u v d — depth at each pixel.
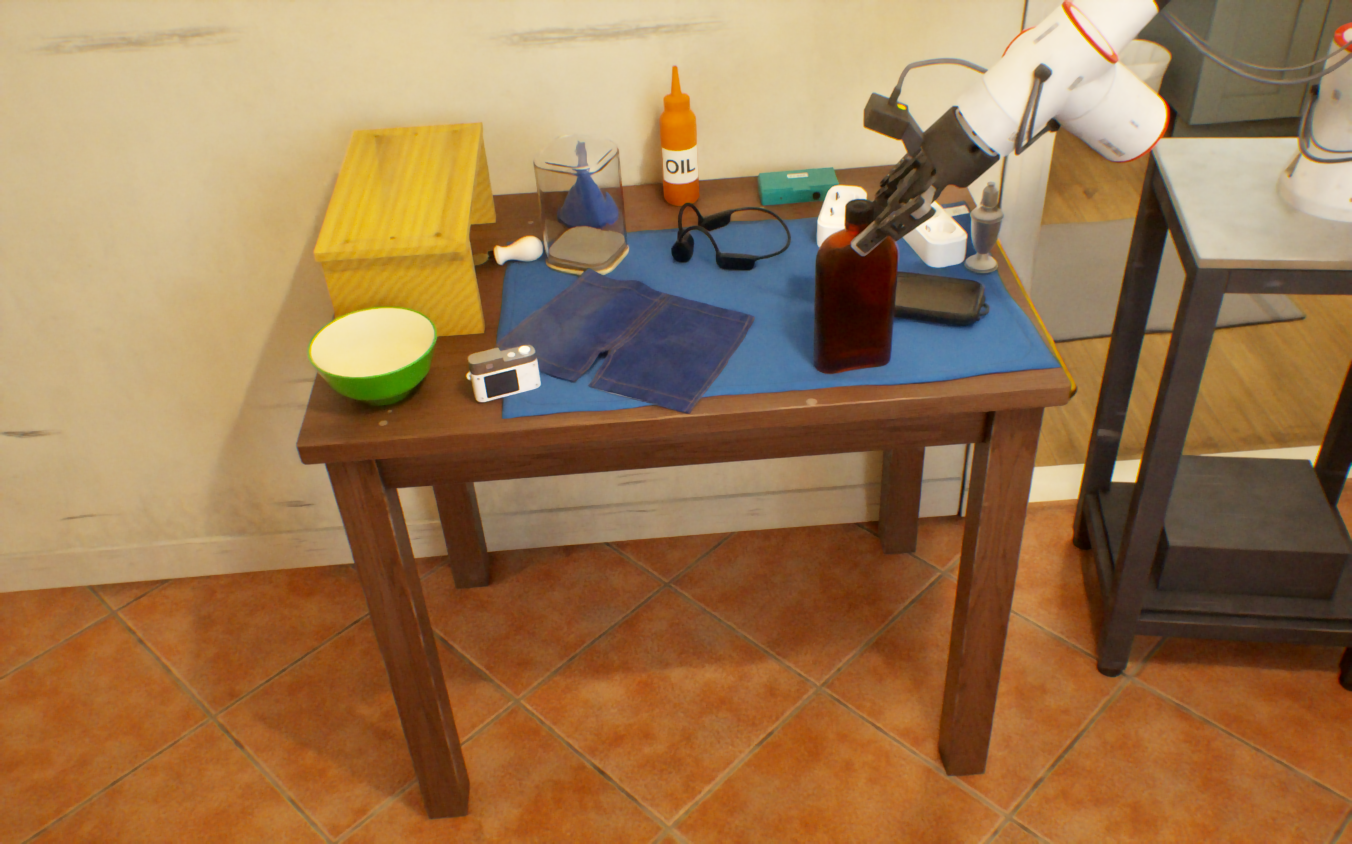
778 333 1.548
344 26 1.740
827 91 1.839
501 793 1.937
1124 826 1.839
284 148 1.846
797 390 1.455
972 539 1.631
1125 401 2.070
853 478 2.317
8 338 2.021
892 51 1.808
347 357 1.508
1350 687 2.003
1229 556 1.936
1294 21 3.250
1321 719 1.970
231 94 1.791
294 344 2.059
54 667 2.196
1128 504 2.159
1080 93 1.229
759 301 1.610
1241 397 2.613
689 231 1.761
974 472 1.592
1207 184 1.707
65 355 2.047
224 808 1.946
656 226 1.781
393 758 2.001
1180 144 1.803
